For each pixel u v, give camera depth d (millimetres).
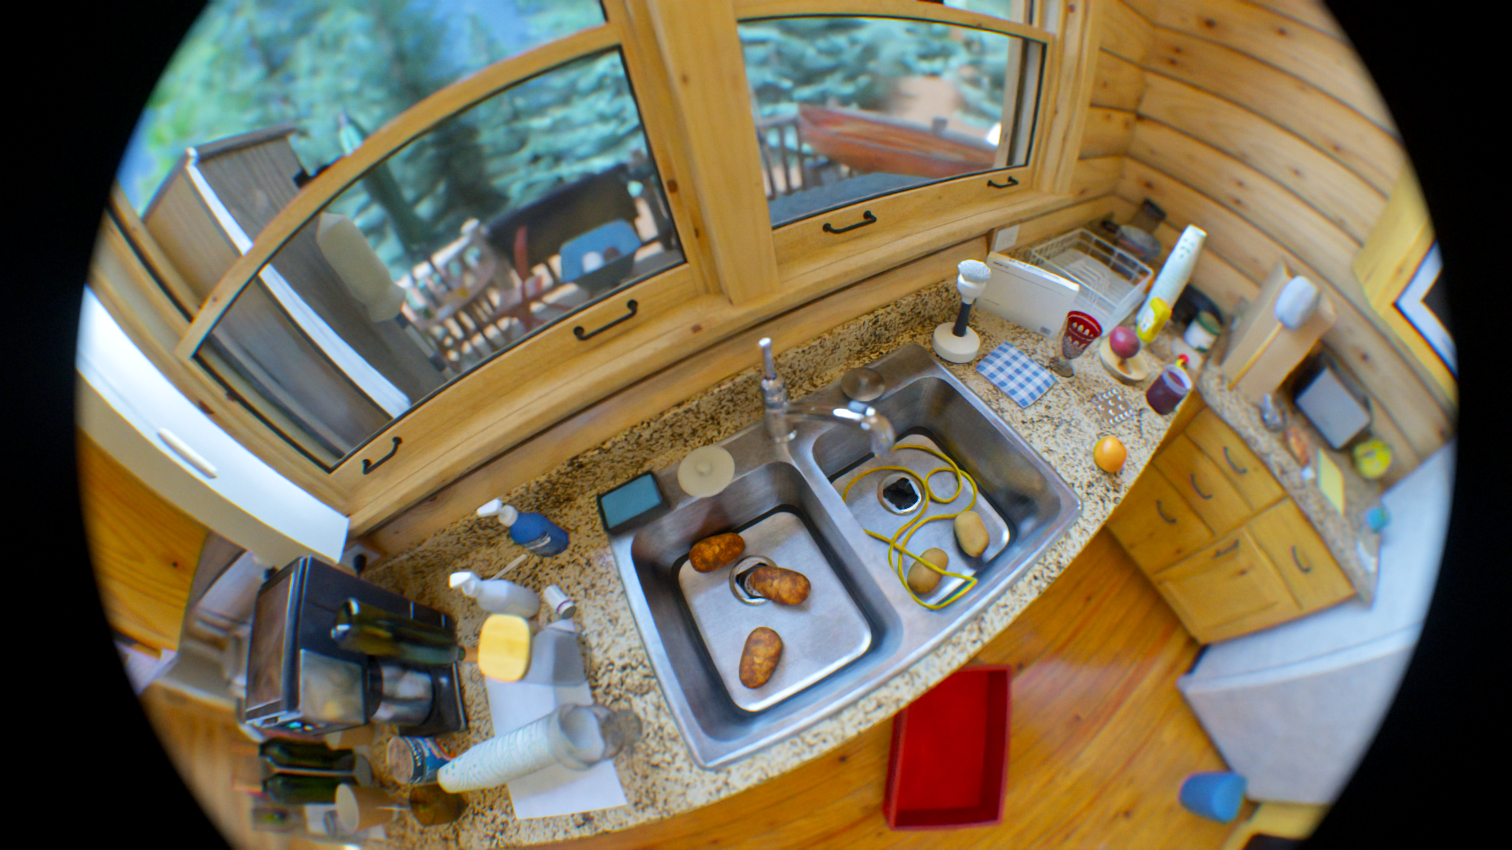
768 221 520
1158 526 901
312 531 335
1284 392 514
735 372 731
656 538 700
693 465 718
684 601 729
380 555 542
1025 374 730
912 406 842
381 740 370
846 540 599
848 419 537
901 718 914
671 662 509
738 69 344
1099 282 875
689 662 571
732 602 726
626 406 667
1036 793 705
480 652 375
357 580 370
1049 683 951
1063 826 582
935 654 455
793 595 675
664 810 352
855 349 821
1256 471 511
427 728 382
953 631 467
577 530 669
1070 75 529
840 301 749
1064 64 522
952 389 755
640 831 817
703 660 633
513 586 528
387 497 463
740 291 586
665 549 740
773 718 482
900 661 458
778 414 664
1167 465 824
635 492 667
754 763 395
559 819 332
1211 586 688
